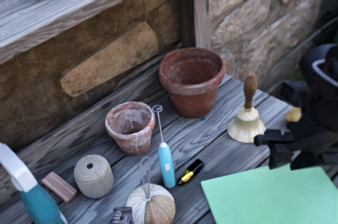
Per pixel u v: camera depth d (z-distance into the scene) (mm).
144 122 779
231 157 724
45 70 706
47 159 760
